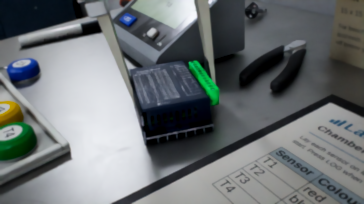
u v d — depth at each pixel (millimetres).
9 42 530
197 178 238
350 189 217
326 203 210
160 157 266
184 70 327
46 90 380
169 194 227
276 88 330
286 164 242
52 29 566
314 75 354
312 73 358
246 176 235
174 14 396
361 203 207
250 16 519
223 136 281
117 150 278
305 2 551
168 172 251
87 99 355
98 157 273
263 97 327
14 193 247
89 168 262
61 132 307
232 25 393
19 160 272
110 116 323
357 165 234
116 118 319
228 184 230
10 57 476
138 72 331
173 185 234
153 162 262
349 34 355
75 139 296
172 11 402
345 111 289
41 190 247
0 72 414
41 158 268
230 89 345
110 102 345
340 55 372
